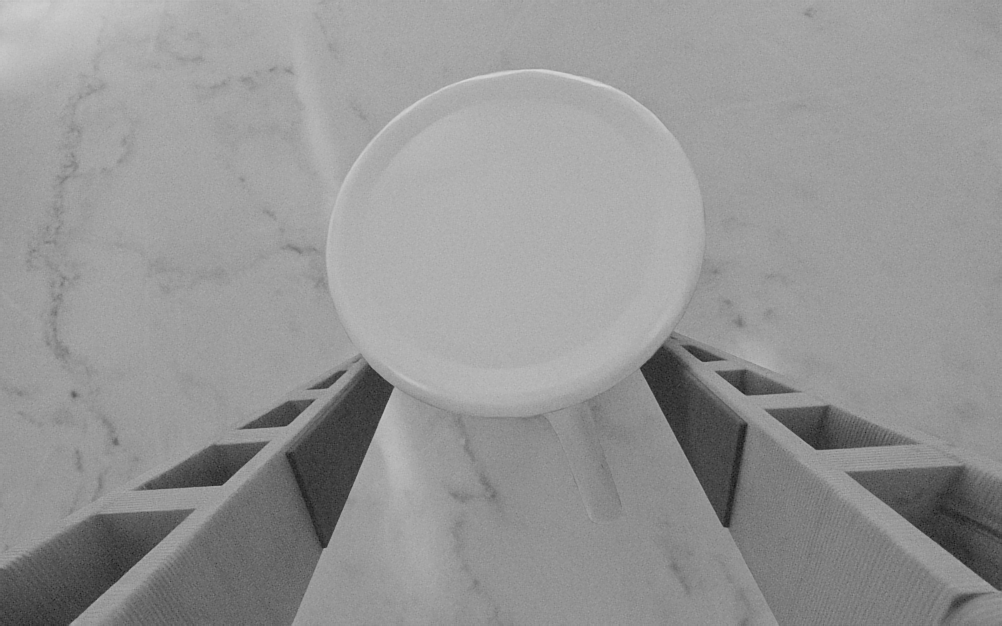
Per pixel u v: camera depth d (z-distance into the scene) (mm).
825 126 199
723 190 198
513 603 163
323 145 247
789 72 210
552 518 169
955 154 185
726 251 189
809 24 216
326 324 212
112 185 266
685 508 163
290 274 224
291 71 270
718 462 62
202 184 254
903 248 177
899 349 166
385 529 179
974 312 166
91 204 265
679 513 162
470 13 258
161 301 233
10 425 226
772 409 56
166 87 285
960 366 161
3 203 278
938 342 165
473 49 249
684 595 155
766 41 218
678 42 227
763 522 52
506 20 252
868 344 169
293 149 250
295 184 242
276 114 261
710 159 204
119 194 263
